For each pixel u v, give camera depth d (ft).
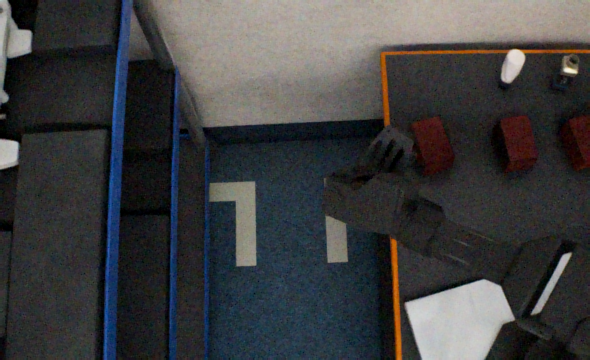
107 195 2.784
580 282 2.341
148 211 3.960
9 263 2.649
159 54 3.954
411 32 4.392
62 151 2.778
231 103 5.253
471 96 4.171
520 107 4.136
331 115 5.498
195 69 4.756
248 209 5.746
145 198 3.984
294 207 5.736
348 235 5.645
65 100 2.950
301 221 5.698
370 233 5.642
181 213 5.097
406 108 4.165
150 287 3.733
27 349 2.541
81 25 2.953
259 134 5.760
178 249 5.016
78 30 2.947
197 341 4.812
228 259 5.629
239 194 5.788
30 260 2.646
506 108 4.138
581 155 3.859
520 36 4.444
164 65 4.073
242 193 5.789
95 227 2.675
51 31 2.953
